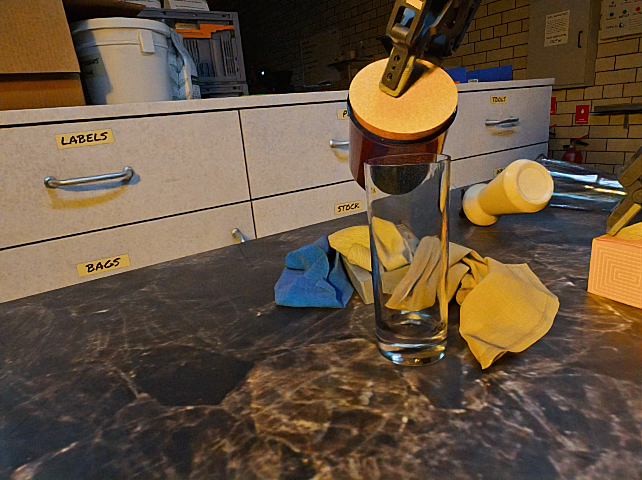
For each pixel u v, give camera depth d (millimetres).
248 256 628
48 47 836
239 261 610
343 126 1063
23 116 702
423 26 364
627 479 220
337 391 309
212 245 933
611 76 2833
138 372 355
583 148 3080
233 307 462
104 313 476
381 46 4496
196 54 1424
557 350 334
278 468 246
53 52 840
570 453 239
